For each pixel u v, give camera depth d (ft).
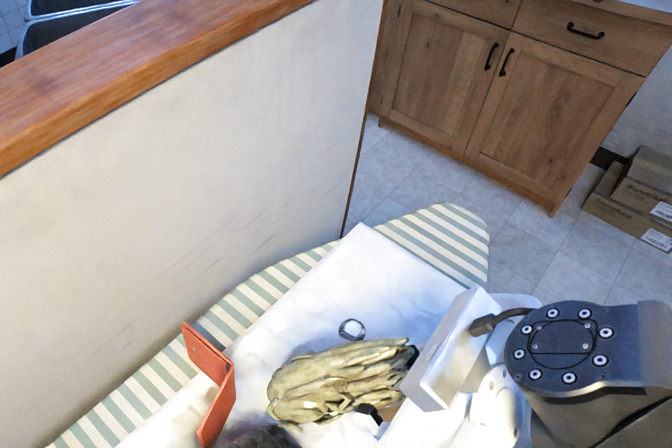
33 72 1.757
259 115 2.475
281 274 2.554
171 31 1.878
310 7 2.287
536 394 0.712
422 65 6.454
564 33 4.847
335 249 2.620
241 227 2.975
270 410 1.419
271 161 2.809
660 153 5.871
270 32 2.178
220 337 2.339
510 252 5.964
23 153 1.553
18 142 1.517
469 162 6.994
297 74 2.520
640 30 4.344
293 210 3.386
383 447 1.058
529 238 6.084
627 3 4.230
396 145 7.439
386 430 1.100
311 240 3.949
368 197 6.761
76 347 2.410
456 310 1.034
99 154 1.849
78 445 2.032
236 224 2.910
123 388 2.198
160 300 2.752
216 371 2.046
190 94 2.030
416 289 2.416
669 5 4.143
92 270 2.186
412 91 6.827
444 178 6.907
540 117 5.597
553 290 5.543
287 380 1.386
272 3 2.019
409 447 1.015
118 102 1.727
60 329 2.242
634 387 0.619
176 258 2.637
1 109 1.613
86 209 1.956
